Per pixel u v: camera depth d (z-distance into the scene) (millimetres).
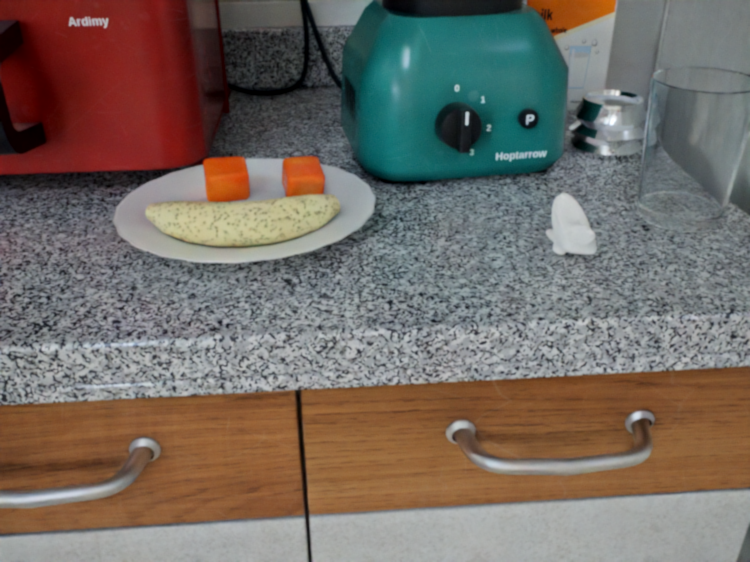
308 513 575
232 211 498
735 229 553
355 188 580
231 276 496
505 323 443
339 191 580
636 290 475
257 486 529
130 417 491
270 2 888
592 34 785
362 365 448
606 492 559
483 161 623
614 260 512
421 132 602
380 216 579
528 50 599
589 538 582
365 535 562
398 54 587
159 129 582
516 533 573
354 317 449
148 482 520
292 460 520
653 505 569
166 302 467
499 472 484
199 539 550
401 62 586
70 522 532
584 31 783
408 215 580
